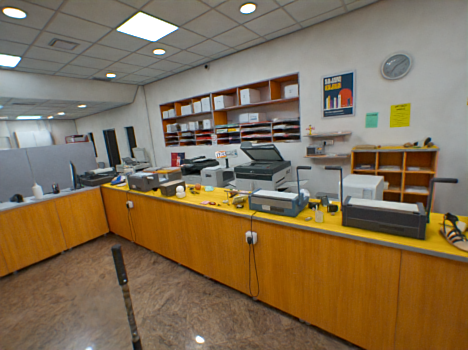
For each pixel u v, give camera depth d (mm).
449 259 1081
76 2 2201
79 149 4856
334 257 1434
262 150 3546
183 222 2372
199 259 2341
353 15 2888
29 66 3825
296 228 1560
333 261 1444
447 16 2394
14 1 2103
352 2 2670
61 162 4600
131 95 6002
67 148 4675
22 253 2813
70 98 4994
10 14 2283
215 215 2042
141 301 2135
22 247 2810
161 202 2551
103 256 3033
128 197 3033
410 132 2787
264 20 2925
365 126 3068
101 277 2569
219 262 2152
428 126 2673
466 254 1049
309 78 3382
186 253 2465
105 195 3508
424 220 1168
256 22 2961
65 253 3212
